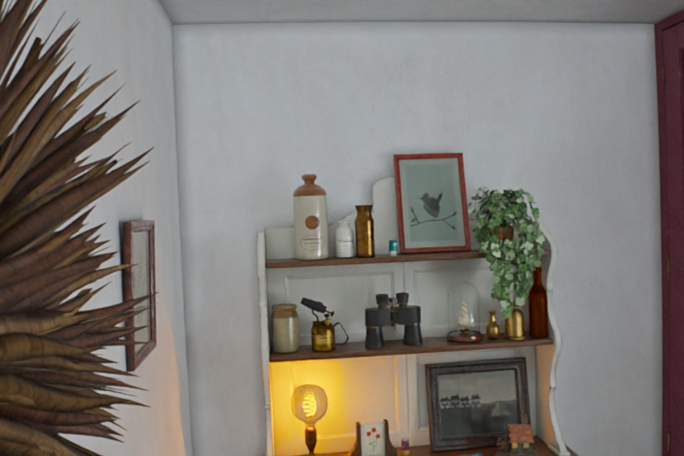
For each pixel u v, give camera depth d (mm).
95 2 1096
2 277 464
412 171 2003
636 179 2130
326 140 2015
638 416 2160
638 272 2141
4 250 502
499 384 2039
